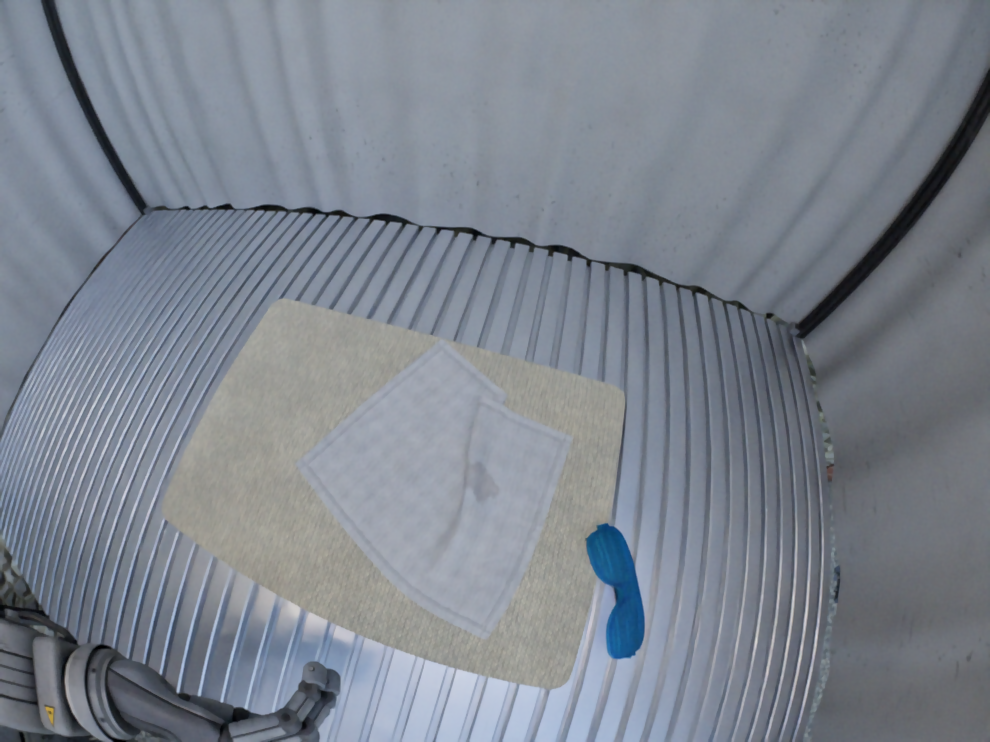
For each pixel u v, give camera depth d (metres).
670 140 0.348
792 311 0.495
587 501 0.361
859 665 0.182
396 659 0.274
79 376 0.397
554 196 0.472
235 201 0.595
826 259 0.387
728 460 0.393
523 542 0.338
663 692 0.253
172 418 0.380
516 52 0.303
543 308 0.493
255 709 0.222
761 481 0.381
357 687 0.255
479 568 0.323
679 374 0.449
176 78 0.346
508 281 0.515
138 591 0.261
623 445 0.397
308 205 0.603
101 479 0.321
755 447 0.397
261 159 0.514
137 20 0.210
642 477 0.385
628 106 0.333
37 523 0.255
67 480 0.306
